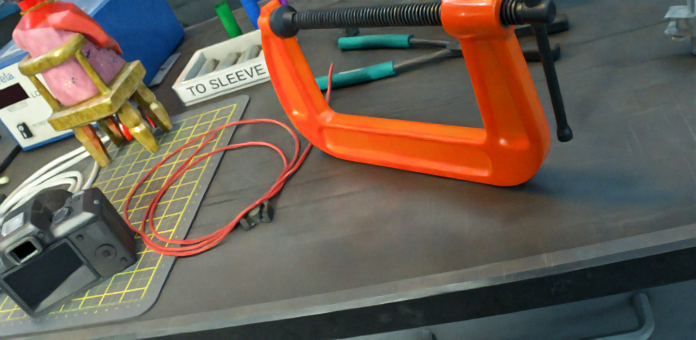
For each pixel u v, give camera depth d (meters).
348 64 0.757
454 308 0.431
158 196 0.664
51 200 0.614
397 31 0.779
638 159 0.444
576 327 0.505
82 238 0.550
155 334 0.499
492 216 0.458
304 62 0.550
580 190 0.443
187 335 0.491
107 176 0.765
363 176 0.560
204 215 0.610
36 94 0.890
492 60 0.405
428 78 0.656
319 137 0.590
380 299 0.437
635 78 0.520
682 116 0.460
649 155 0.442
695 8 0.488
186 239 0.588
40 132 0.935
